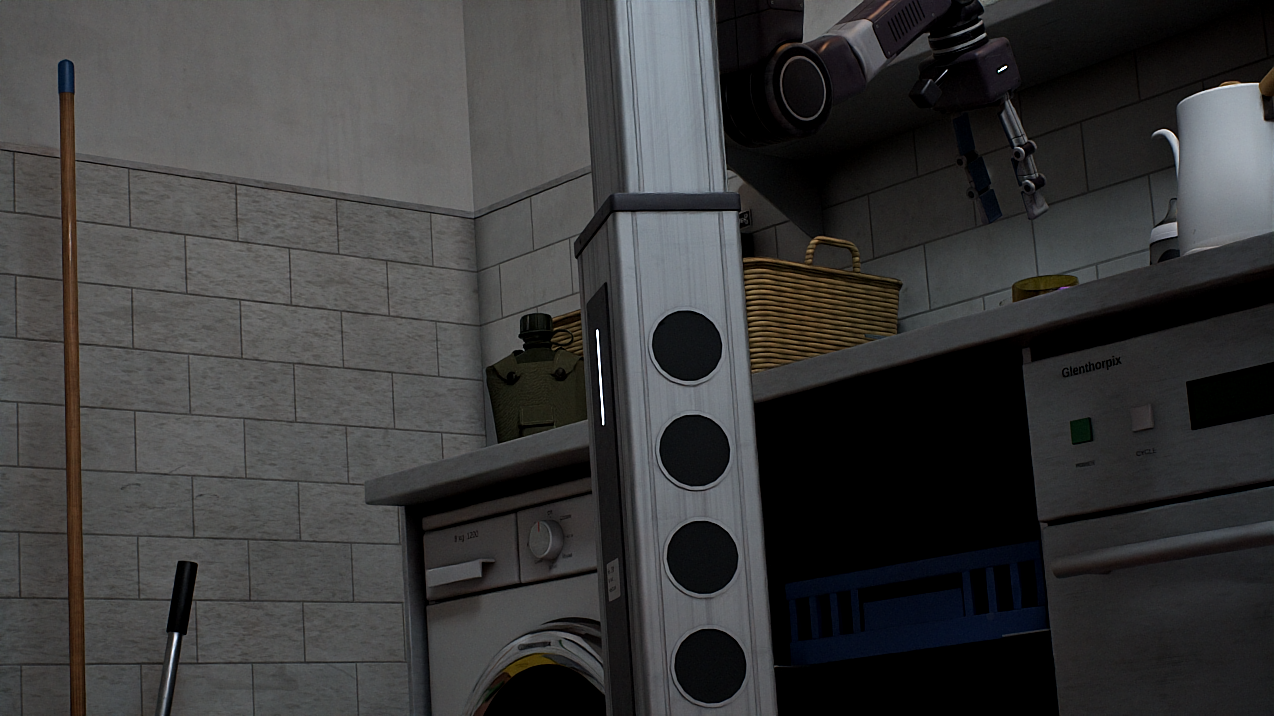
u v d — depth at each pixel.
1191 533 2.205
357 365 3.953
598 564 2.000
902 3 2.454
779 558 2.819
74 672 3.300
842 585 2.672
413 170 4.118
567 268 3.964
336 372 3.922
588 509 2.957
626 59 1.960
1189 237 2.310
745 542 1.880
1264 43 2.918
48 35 3.689
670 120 1.957
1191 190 2.313
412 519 3.240
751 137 2.346
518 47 4.126
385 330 4.006
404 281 4.053
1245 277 2.141
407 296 4.051
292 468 3.827
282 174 3.932
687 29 1.977
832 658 2.675
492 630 3.097
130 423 3.646
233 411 3.774
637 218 1.917
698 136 1.959
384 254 4.036
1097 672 2.277
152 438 3.667
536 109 4.071
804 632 2.823
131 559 3.601
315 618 3.799
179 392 3.715
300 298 3.903
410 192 4.104
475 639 3.125
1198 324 2.215
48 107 3.664
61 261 3.623
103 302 3.657
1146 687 2.231
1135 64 3.070
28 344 3.558
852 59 2.387
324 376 3.904
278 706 3.722
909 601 2.592
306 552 3.813
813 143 3.406
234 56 3.915
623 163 1.943
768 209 3.591
